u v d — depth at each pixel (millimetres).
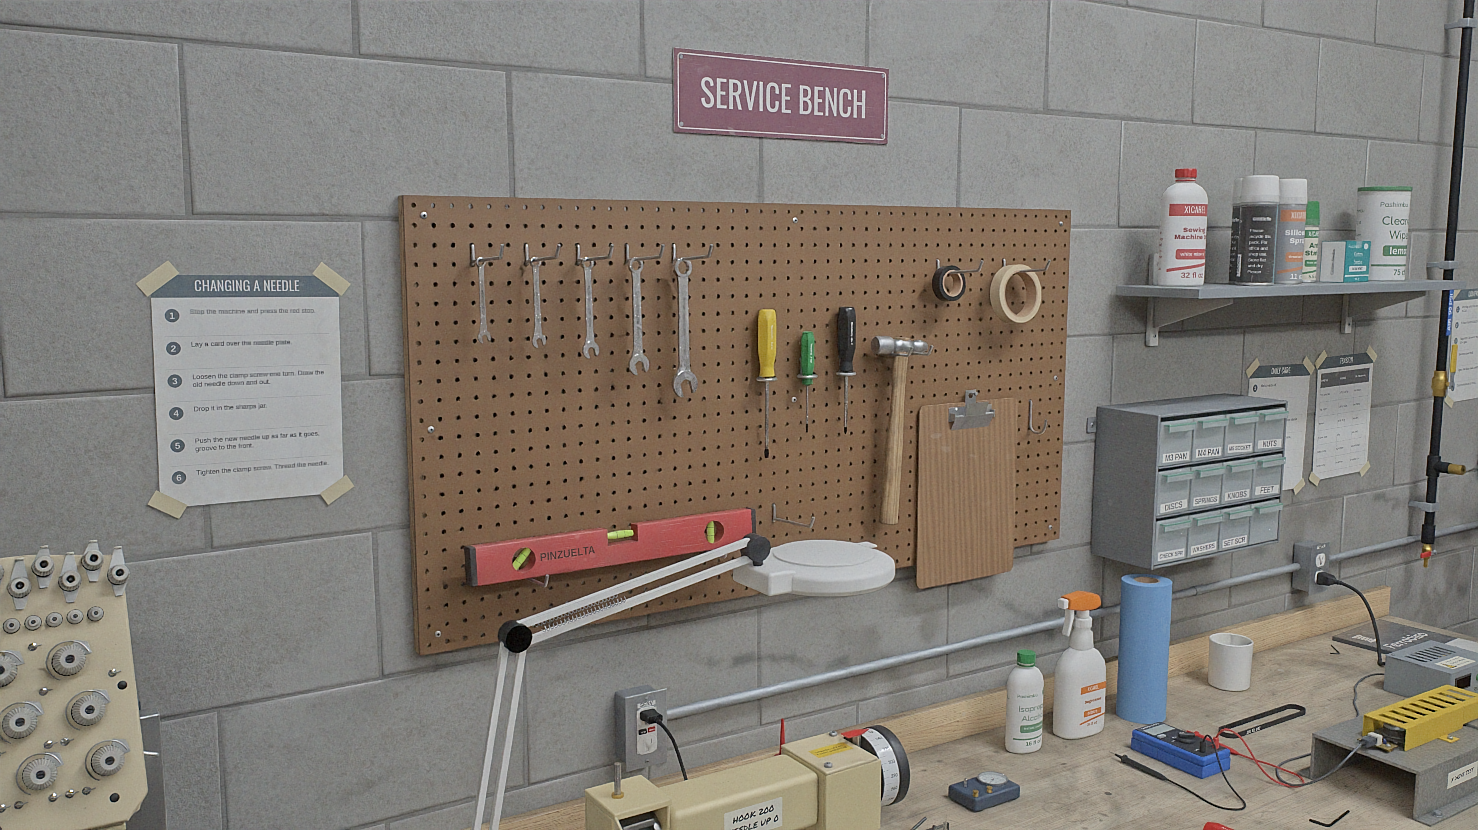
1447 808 1932
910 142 2028
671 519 1776
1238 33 2447
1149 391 2423
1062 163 2223
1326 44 2608
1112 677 2423
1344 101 2665
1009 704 2143
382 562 1624
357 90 1539
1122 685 2300
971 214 2089
